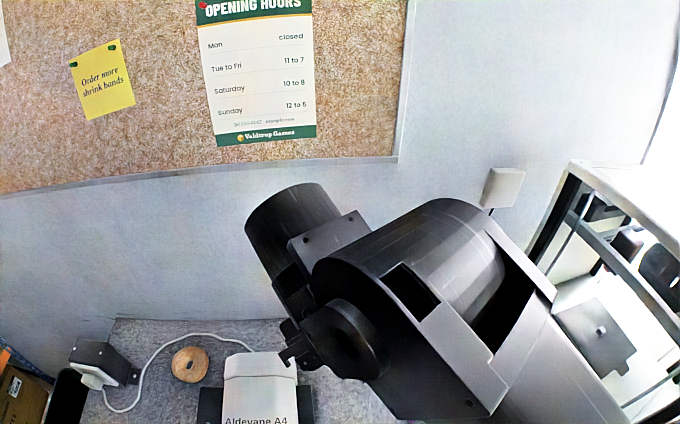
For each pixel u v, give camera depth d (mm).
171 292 549
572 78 379
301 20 289
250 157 388
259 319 620
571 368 64
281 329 262
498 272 85
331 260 85
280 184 436
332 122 377
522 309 73
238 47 296
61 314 561
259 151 385
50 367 803
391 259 76
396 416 91
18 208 352
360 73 341
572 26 317
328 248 137
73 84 263
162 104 318
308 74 332
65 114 283
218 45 289
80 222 406
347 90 352
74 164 331
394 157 422
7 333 616
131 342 515
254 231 158
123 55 265
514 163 478
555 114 423
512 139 445
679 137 744
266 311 627
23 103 247
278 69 322
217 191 424
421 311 76
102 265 476
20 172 305
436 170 463
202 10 259
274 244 149
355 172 443
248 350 547
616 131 465
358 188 462
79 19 215
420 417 76
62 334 626
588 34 325
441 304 67
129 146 340
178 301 570
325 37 307
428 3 300
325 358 110
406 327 65
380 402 459
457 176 477
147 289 535
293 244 132
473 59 353
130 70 279
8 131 259
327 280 93
